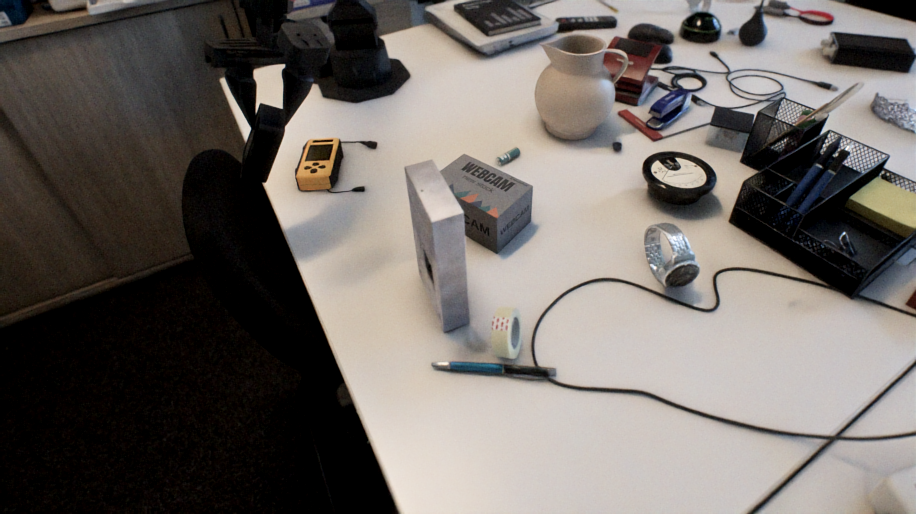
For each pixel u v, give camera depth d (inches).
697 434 19.76
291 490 45.92
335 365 26.96
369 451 30.61
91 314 63.22
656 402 20.85
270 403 52.64
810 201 25.65
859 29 49.95
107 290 65.14
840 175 29.50
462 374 22.31
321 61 22.55
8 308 60.61
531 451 19.59
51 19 47.69
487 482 18.81
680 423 20.12
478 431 20.31
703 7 53.13
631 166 33.44
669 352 22.60
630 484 18.50
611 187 31.85
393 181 33.58
